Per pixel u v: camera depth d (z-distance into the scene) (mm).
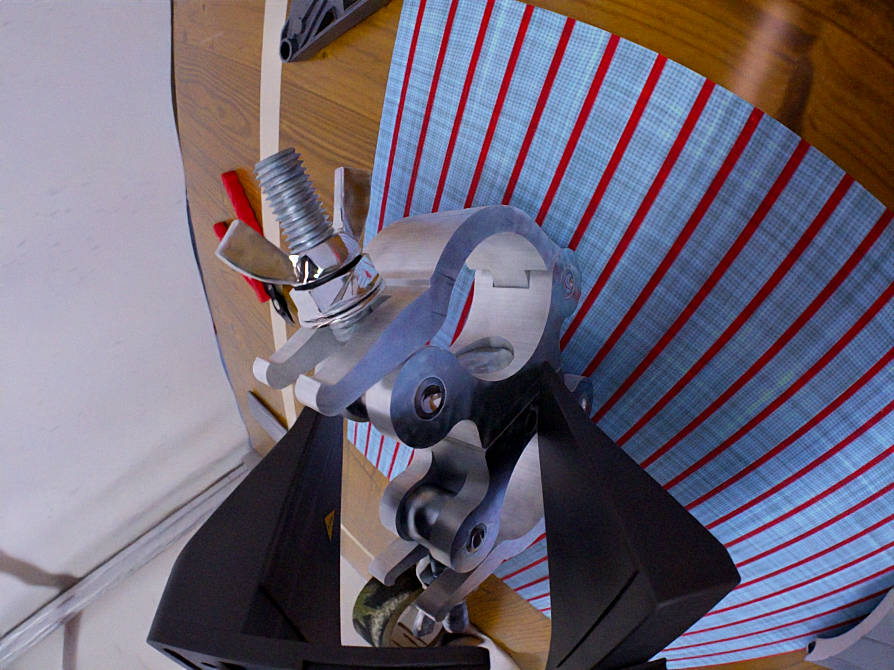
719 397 120
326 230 75
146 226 370
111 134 276
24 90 177
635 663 81
